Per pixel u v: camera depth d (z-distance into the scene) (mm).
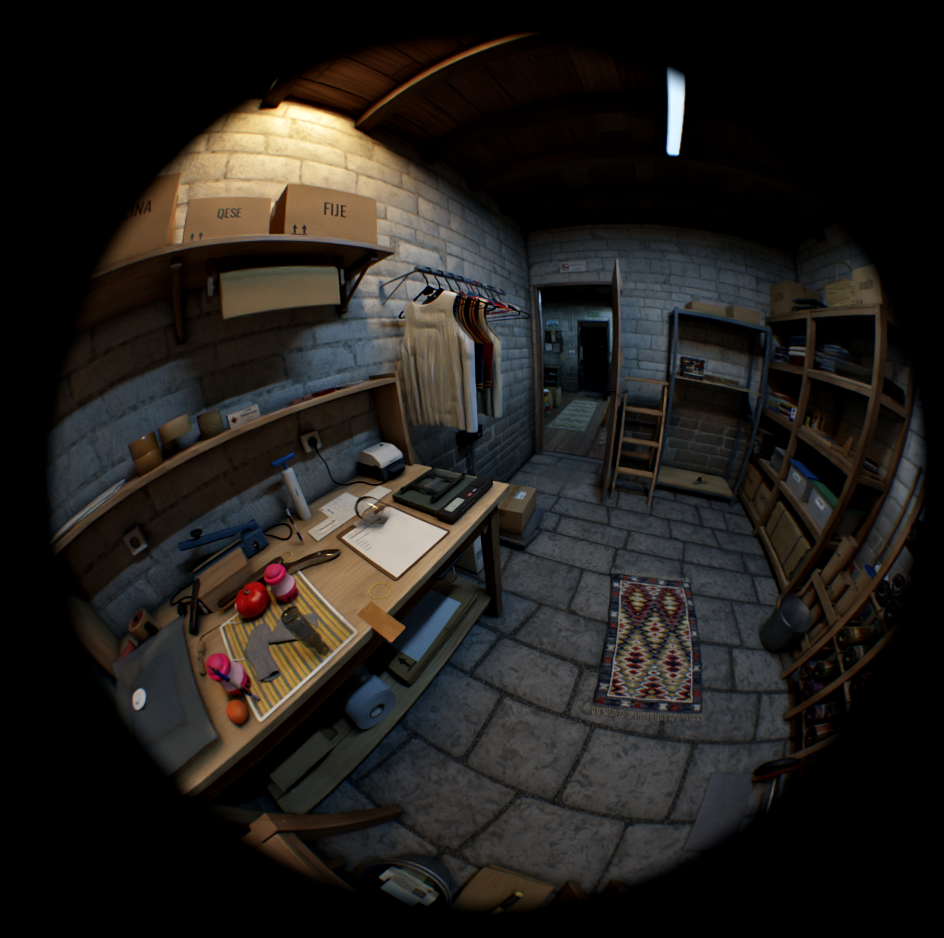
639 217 1399
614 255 1804
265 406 696
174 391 380
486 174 1084
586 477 2672
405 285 1106
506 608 1369
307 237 425
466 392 1054
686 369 1709
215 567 472
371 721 595
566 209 1610
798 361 882
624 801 336
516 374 2476
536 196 1396
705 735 456
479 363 1063
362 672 717
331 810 290
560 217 1767
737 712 464
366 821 214
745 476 1833
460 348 983
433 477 1001
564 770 540
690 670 782
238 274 342
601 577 1486
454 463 1832
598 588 1411
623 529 1875
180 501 445
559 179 1129
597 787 433
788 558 907
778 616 640
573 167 876
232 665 246
